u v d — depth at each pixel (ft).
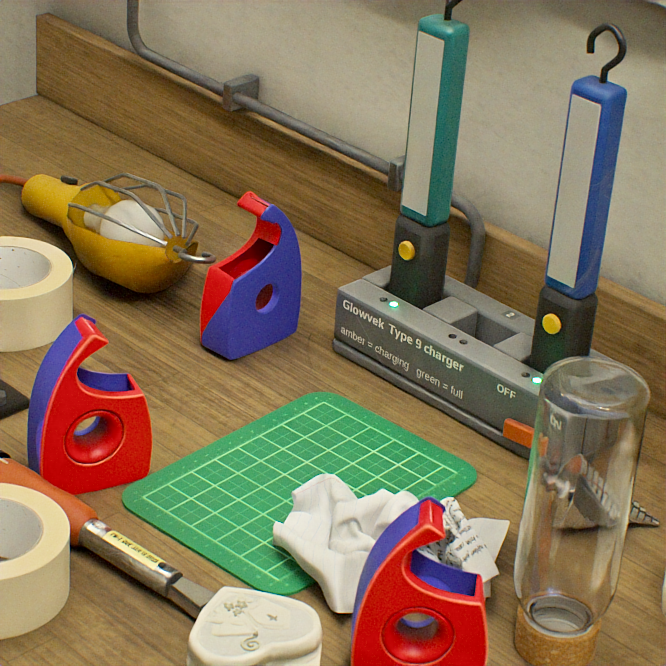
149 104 6.520
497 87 5.476
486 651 4.190
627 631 4.494
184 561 4.614
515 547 4.753
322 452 5.046
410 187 5.259
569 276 4.944
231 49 6.251
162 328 5.569
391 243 5.878
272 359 5.459
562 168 4.850
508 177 5.551
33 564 4.292
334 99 5.976
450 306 5.371
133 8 6.364
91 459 4.793
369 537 4.590
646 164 5.179
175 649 4.329
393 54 5.735
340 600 4.436
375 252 5.942
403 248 5.325
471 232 5.622
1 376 5.284
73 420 4.709
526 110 5.424
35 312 5.372
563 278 4.961
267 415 5.184
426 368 5.259
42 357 5.385
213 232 6.116
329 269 5.952
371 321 5.361
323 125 6.048
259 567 4.598
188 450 5.029
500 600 4.564
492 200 5.623
